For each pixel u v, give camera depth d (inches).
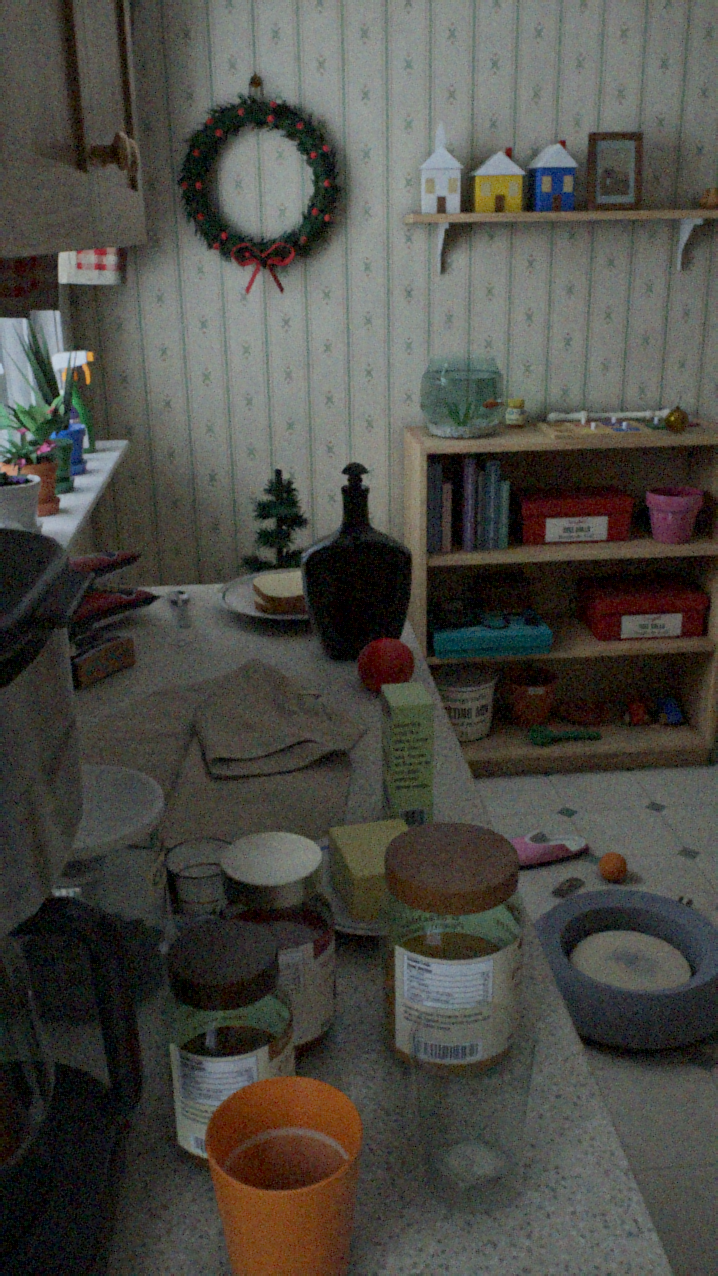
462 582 123.38
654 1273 21.42
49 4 33.21
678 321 116.32
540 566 123.57
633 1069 77.91
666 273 114.58
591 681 128.80
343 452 117.76
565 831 108.83
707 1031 79.05
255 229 109.65
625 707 126.35
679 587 119.59
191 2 102.65
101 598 56.13
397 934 28.20
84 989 28.62
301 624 57.26
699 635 118.15
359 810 38.75
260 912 28.22
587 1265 21.60
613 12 106.06
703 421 117.47
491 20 105.36
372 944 31.45
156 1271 21.63
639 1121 73.37
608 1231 22.33
